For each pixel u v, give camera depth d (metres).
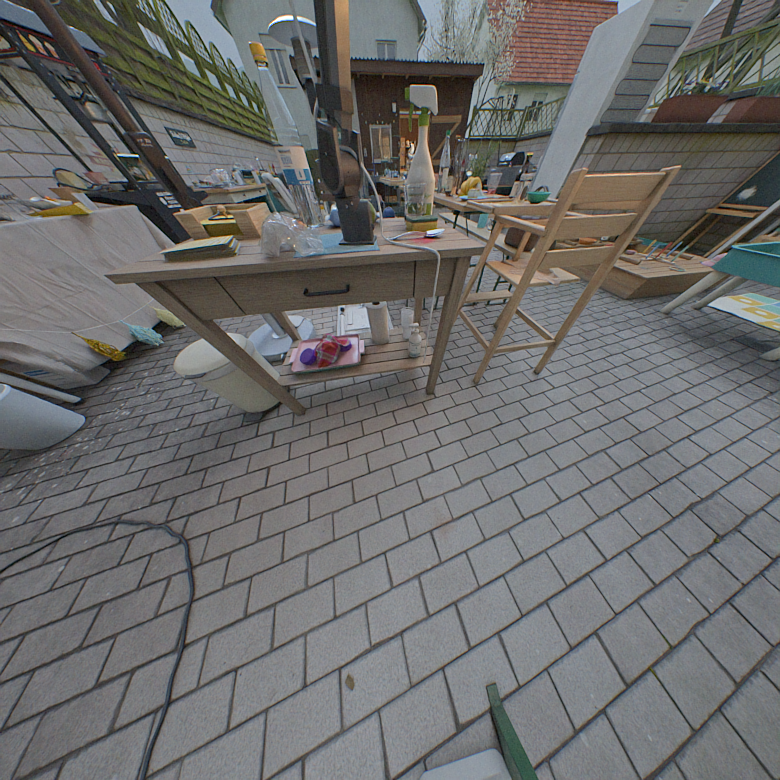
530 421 0.920
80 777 0.391
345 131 0.334
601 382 1.079
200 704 0.442
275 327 1.264
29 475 0.791
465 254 0.436
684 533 0.632
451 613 0.527
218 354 0.701
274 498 0.720
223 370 0.703
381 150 5.075
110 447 0.867
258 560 0.606
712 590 0.547
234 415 0.973
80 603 0.550
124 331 1.232
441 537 0.636
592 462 0.789
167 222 1.594
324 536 0.643
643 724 0.418
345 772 0.390
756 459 0.786
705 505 0.683
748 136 1.871
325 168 0.348
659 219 2.398
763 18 5.492
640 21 1.397
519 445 0.842
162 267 0.367
